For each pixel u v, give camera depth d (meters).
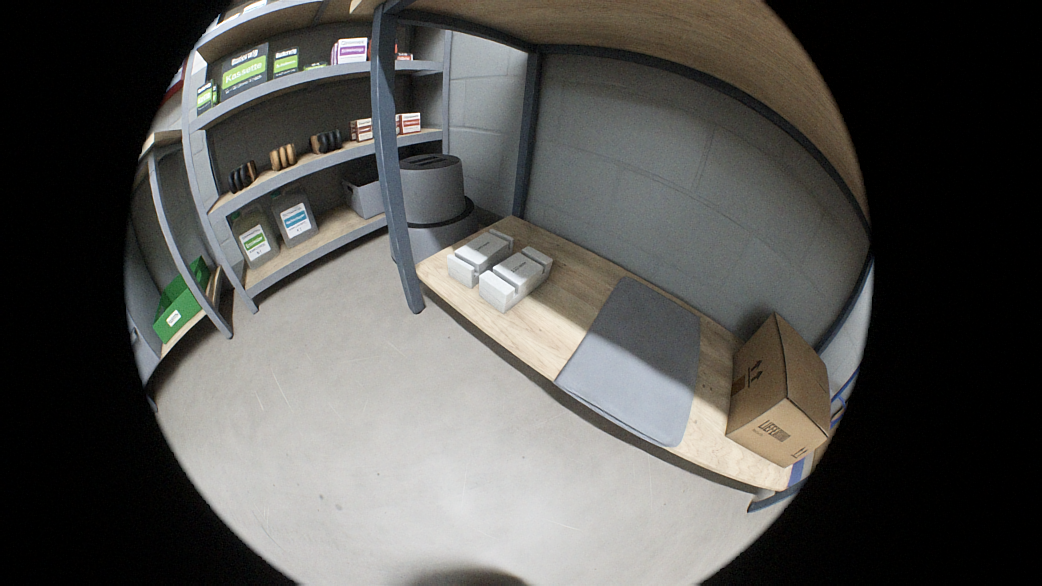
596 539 0.230
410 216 0.813
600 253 0.850
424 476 0.367
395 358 0.608
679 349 0.461
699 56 0.218
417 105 1.117
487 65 0.738
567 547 0.224
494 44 0.660
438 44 0.800
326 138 0.665
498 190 1.048
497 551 0.226
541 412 0.521
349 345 0.614
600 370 0.432
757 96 0.187
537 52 0.548
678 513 0.217
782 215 0.301
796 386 0.128
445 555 0.205
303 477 0.262
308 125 0.751
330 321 0.669
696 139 0.436
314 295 0.747
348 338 0.632
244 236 0.559
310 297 0.736
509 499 0.340
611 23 0.260
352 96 0.848
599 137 0.644
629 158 0.613
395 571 0.131
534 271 0.588
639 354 0.459
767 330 0.307
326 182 0.994
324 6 0.280
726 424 0.283
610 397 0.380
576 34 0.381
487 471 0.395
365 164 1.135
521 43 0.489
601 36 0.349
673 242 0.630
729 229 0.469
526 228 0.898
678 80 0.375
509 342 0.500
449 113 1.002
